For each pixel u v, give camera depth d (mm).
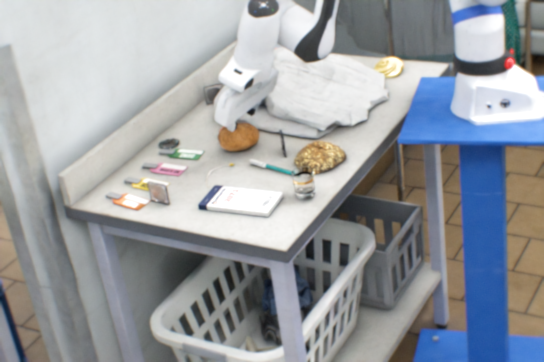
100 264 2323
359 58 2750
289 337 2129
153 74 2509
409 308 2789
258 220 2078
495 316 2593
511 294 3140
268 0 2117
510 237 3413
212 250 2123
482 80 2258
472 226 2473
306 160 2228
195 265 2809
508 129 2241
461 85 2295
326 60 2578
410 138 2263
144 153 2413
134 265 2554
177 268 2731
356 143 2319
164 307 2465
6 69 2060
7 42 2055
